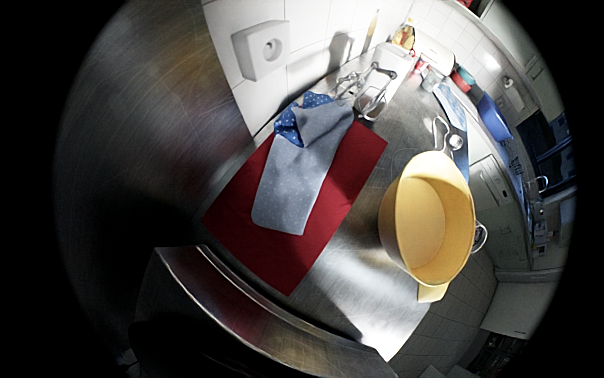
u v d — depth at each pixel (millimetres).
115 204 76
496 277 1034
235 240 259
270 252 260
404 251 222
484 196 761
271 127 334
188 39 68
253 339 105
